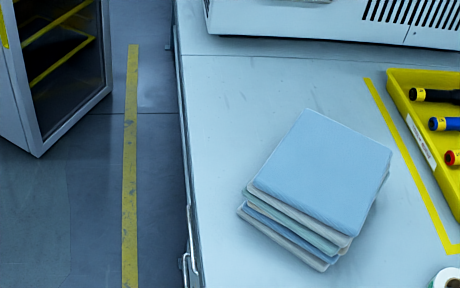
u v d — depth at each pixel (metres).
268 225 0.554
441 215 0.622
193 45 0.834
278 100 0.753
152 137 1.749
